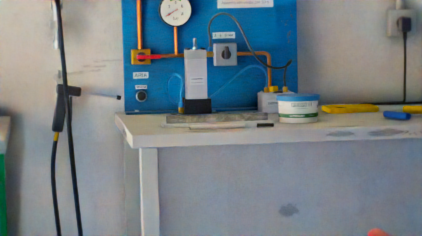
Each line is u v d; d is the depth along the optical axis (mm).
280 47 3294
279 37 3291
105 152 3313
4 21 3244
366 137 2781
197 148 3348
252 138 2744
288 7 3287
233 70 3281
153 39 3244
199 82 3074
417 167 3441
